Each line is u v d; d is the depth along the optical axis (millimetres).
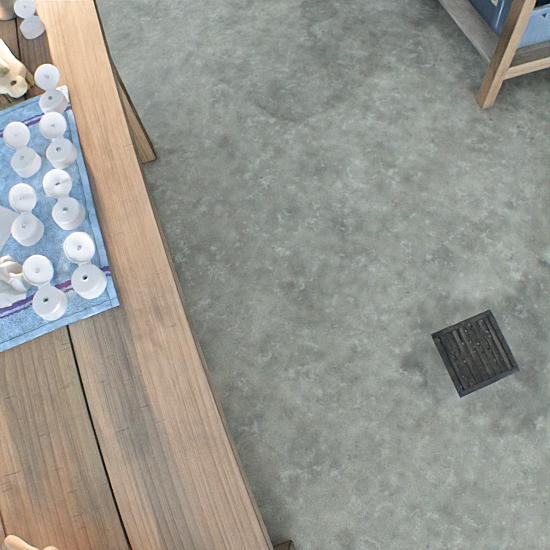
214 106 1794
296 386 1450
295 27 1909
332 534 1309
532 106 1735
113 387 607
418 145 1696
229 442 579
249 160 1708
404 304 1514
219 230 1626
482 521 1294
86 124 743
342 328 1500
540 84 1769
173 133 1764
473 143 1690
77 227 678
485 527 1288
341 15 1922
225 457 573
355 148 1703
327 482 1357
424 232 1588
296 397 1440
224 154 1722
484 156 1671
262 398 1444
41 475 574
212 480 565
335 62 1837
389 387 1435
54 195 676
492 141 1690
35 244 674
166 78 1855
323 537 1308
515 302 1496
